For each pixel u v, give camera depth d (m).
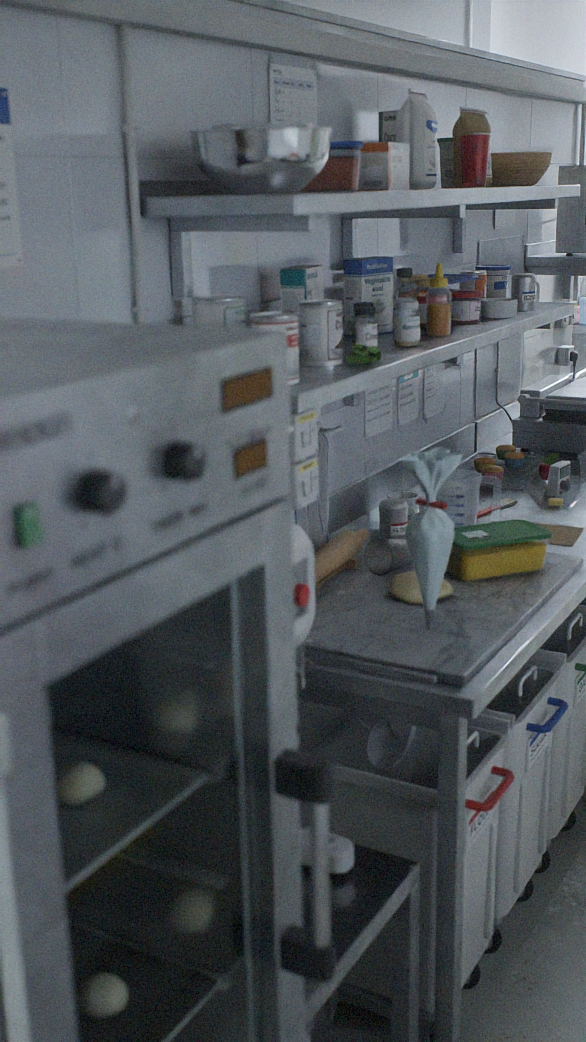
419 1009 2.241
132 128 2.011
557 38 7.286
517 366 4.050
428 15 6.448
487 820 2.339
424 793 2.140
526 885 2.845
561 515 3.014
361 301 2.695
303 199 1.940
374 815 2.226
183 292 2.202
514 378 4.037
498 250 3.739
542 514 3.027
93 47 1.938
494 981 2.596
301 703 2.539
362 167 2.439
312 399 2.056
